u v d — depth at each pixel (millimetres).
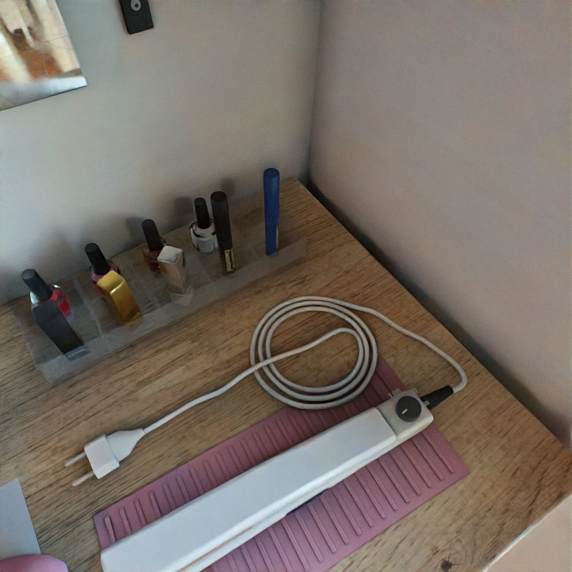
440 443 432
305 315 510
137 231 552
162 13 397
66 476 416
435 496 409
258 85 502
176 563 310
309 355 483
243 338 493
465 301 497
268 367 475
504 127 365
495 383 468
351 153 546
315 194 663
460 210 442
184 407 446
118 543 312
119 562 305
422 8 380
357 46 459
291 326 502
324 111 554
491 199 406
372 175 531
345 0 446
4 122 389
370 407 450
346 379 458
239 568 377
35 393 458
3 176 420
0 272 489
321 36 498
